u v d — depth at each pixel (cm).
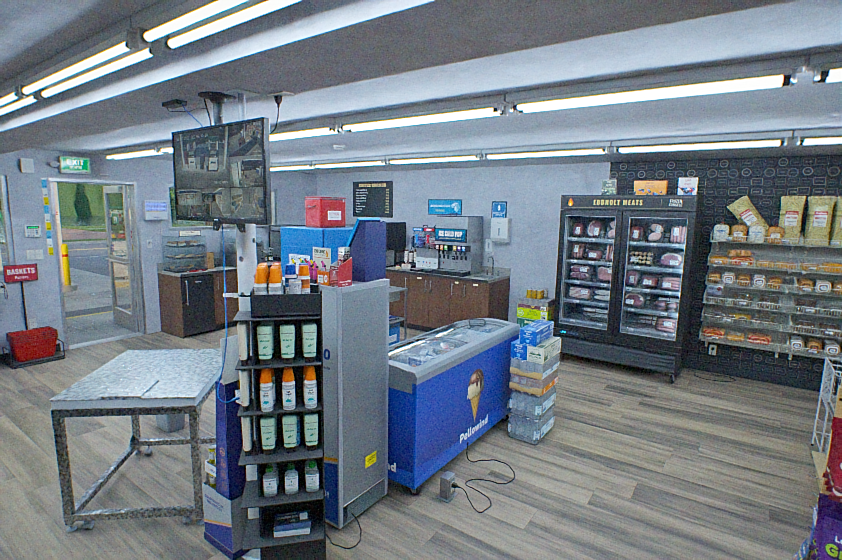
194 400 253.1
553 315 586.4
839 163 455.0
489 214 685.5
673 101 260.1
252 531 212.1
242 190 199.1
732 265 493.7
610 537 261.8
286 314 195.7
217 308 677.9
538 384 357.6
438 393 299.5
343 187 849.3
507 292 674.8
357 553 246.7
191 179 221.6
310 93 259.6
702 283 536.8
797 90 229.2
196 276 647.9
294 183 845.7
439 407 302.4
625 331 524.6
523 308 586.1
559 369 543.7
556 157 542.9
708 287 499.8
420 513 280.8
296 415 212.7
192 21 136.5
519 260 666.2
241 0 122.3
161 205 657.7
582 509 286.7
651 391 480.2
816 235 453.1
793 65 180.5
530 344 357.4
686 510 286.4
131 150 506.8
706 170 521.9
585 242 594.4
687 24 153.7
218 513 242.7
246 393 196.7
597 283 535.6
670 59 189.4
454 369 313.4
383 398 281.3
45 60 201.9
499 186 671.3
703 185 525.3
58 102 259.5
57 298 567.1
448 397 310.7
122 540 251.3
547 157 544.9
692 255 474.8
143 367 295.8
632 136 382.5
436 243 672.7
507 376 388.7
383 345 276.0
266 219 191.7
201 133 212.5
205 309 660.4
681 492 305.2
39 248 547.0
